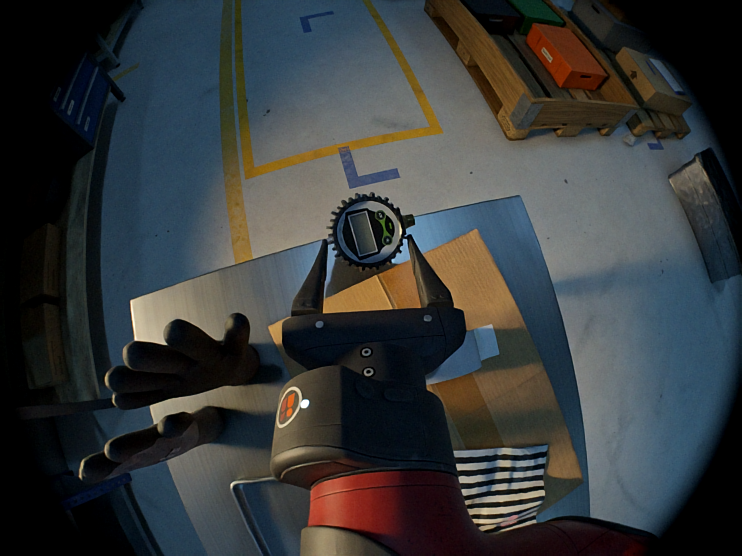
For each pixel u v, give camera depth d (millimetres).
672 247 1412
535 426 406
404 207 1410
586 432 1254
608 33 1322
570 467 394
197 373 261
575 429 408
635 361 1307
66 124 970
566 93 1393
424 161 1448
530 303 438
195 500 385
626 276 1376
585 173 1464
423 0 1689
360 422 154
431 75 1543
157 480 1195
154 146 1470
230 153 1452
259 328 429
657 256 1400
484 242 451
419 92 1518
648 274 1381
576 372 1301
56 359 1005
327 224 1394
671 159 1526
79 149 1183
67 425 1210
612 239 1407
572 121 1336
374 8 1657
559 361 425
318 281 293
